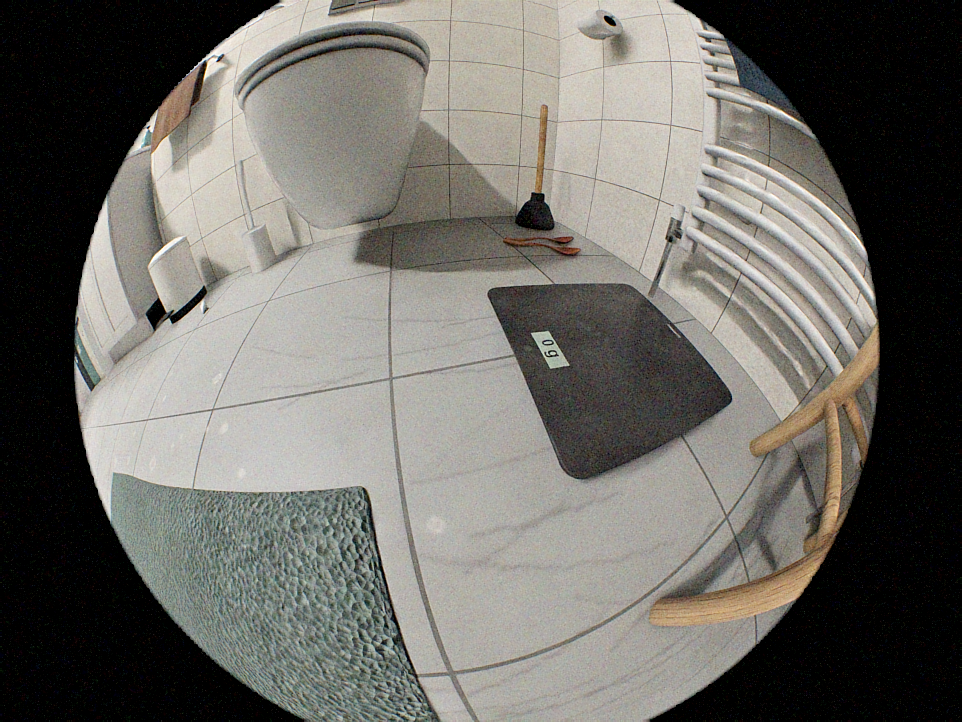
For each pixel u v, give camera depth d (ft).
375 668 0.200
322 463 0.646
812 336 0.324
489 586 0.431
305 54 0.253
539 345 0.937
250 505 0.468
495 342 1.067
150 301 1.110
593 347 0.937
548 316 1.080
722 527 0.410
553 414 0.717
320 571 0.386
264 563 0.344
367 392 0.860
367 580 0.403
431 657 0.267
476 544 0.515
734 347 1.009
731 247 0.871
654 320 1.105
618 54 0.716
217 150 0.937
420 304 1.277
